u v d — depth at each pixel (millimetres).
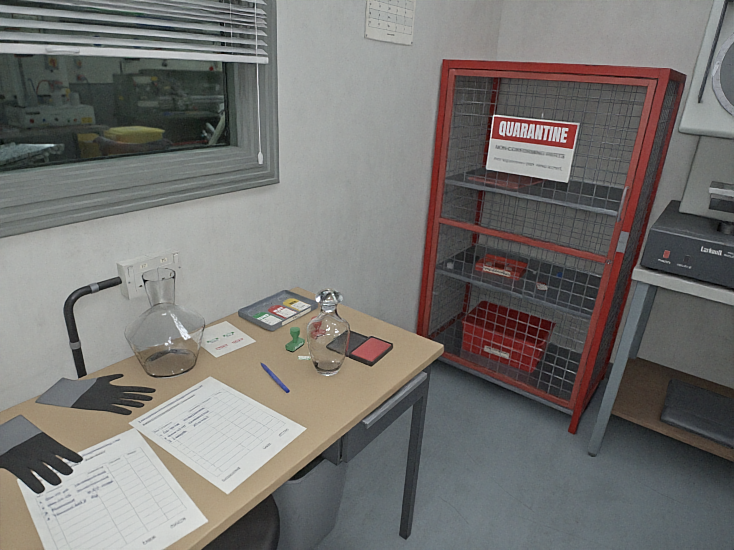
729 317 2076
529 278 2271
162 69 8221
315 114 1505
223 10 1095
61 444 889
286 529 1395
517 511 1696
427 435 2048
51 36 847
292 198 1526
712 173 1695
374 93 1708
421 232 2264
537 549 1555
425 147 2086
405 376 1160
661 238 1562
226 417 991
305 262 1660
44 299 1010
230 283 1417
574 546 1569
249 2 1199
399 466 1877
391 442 2000
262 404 1037
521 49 2306
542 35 2230
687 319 2185
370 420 1056
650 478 1859
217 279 1374
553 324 2446
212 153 1265
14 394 1010
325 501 1464
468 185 2107
